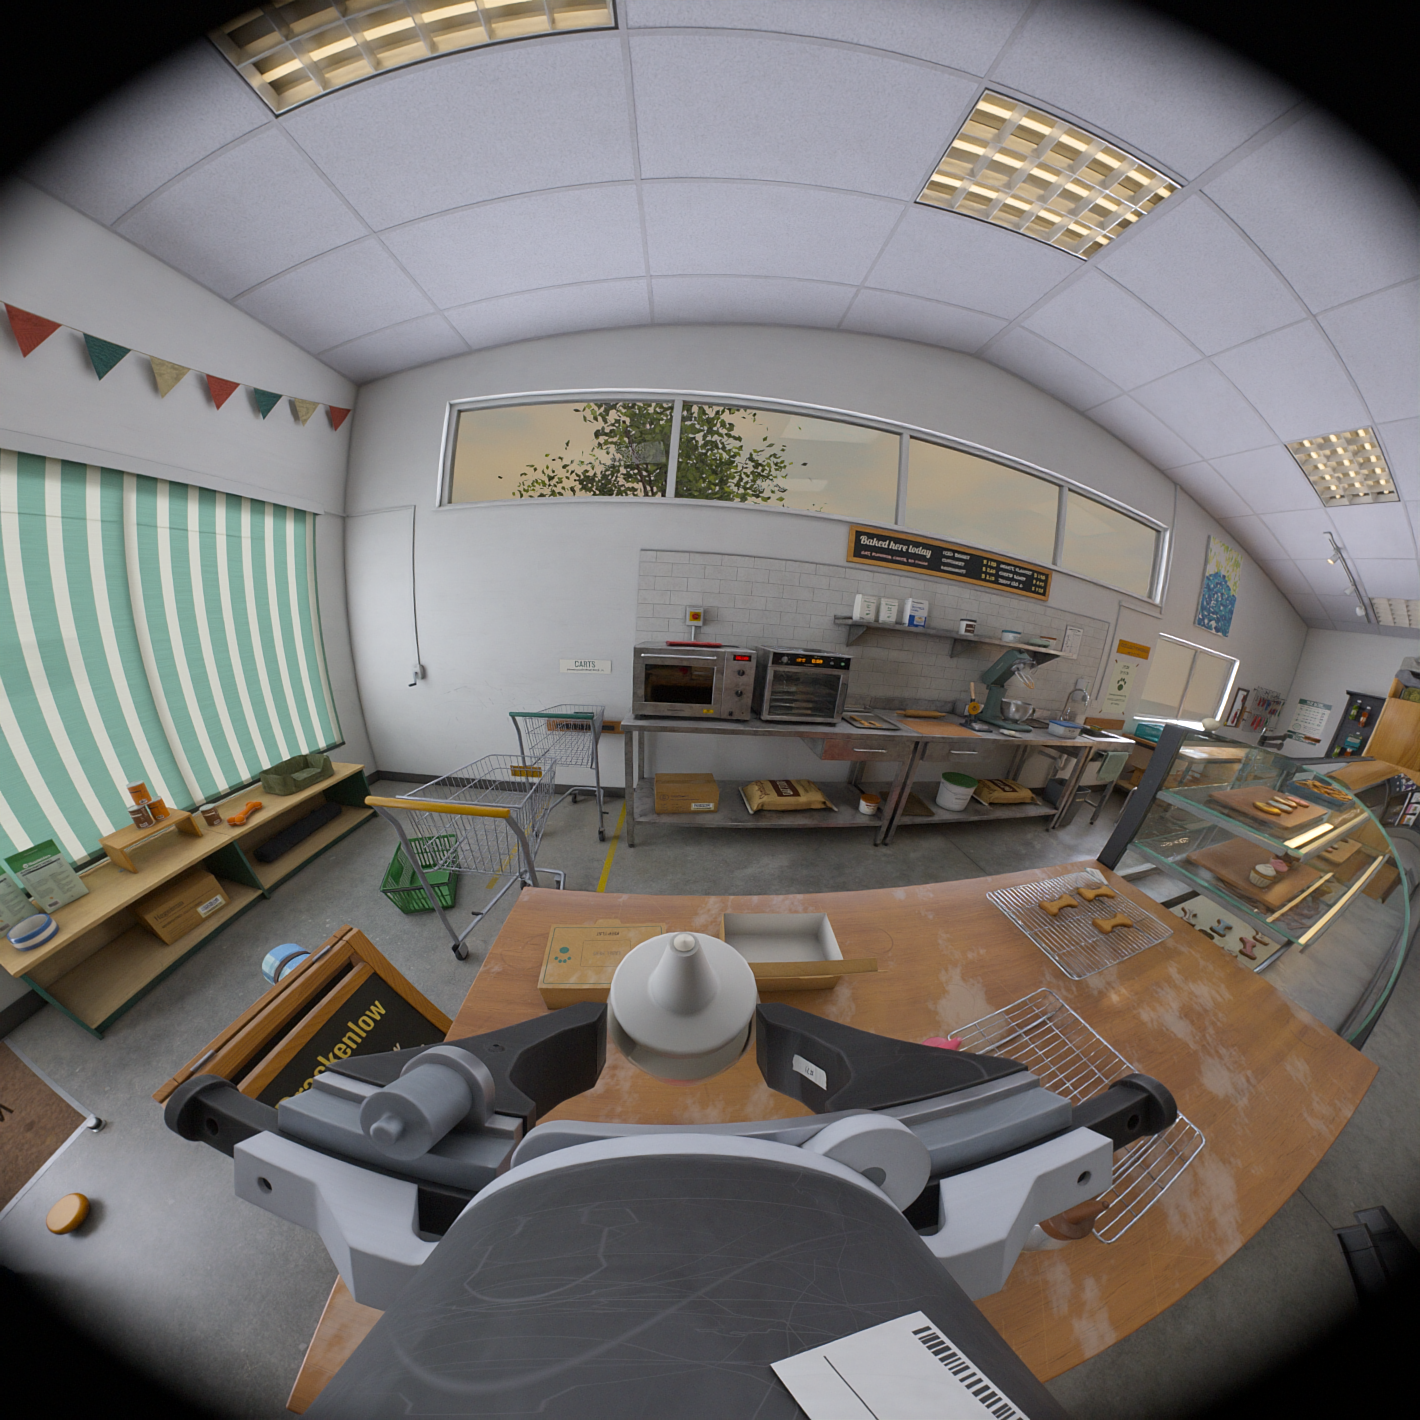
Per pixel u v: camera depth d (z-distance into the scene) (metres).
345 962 0.537
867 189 0.554
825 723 2.023
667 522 2.061
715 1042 0.080
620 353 1.616
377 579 2.032
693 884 1.806
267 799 1.362
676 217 0.757
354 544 1.923
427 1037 0.588
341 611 2.030
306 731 1.819
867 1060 0.059
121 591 0.675
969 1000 0.407
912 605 2.118
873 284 1.136
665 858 2.014
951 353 1.616
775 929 0.561
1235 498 1.594
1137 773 2.752
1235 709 2.841
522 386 1.654
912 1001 0.420
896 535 2.112
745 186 0.594
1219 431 1.138
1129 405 1.408
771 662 1.829
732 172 0.526
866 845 2.211
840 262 1.006
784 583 2.222
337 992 0.453
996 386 1.700
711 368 1.689
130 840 0.667
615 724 2.465
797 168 0.492
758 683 2.073
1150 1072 0.219
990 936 0.532
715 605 2.254
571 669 2.353
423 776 2.569
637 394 1.774
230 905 0.990
